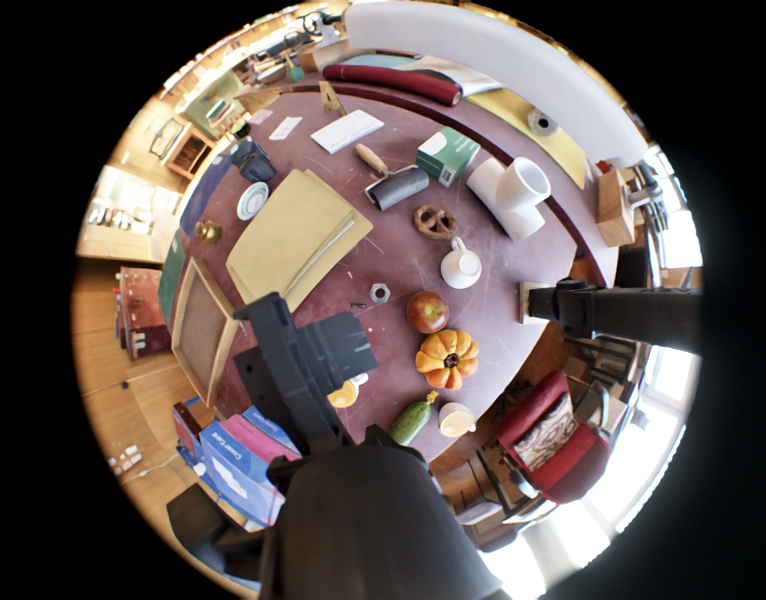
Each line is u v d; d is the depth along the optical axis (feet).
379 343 0.915
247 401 0.999
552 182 0.708
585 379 2.578
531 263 0.841
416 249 0.869
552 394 1.609
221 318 0.931
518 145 0.695
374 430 0.425
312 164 0.840
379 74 0.537
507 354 0.893
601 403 0.989
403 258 0.875
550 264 0.832
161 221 3.477
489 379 0.910
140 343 1.690
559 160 0.657
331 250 0.808
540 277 0.845
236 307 0.938
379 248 0.875
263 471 0.525
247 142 0.544
